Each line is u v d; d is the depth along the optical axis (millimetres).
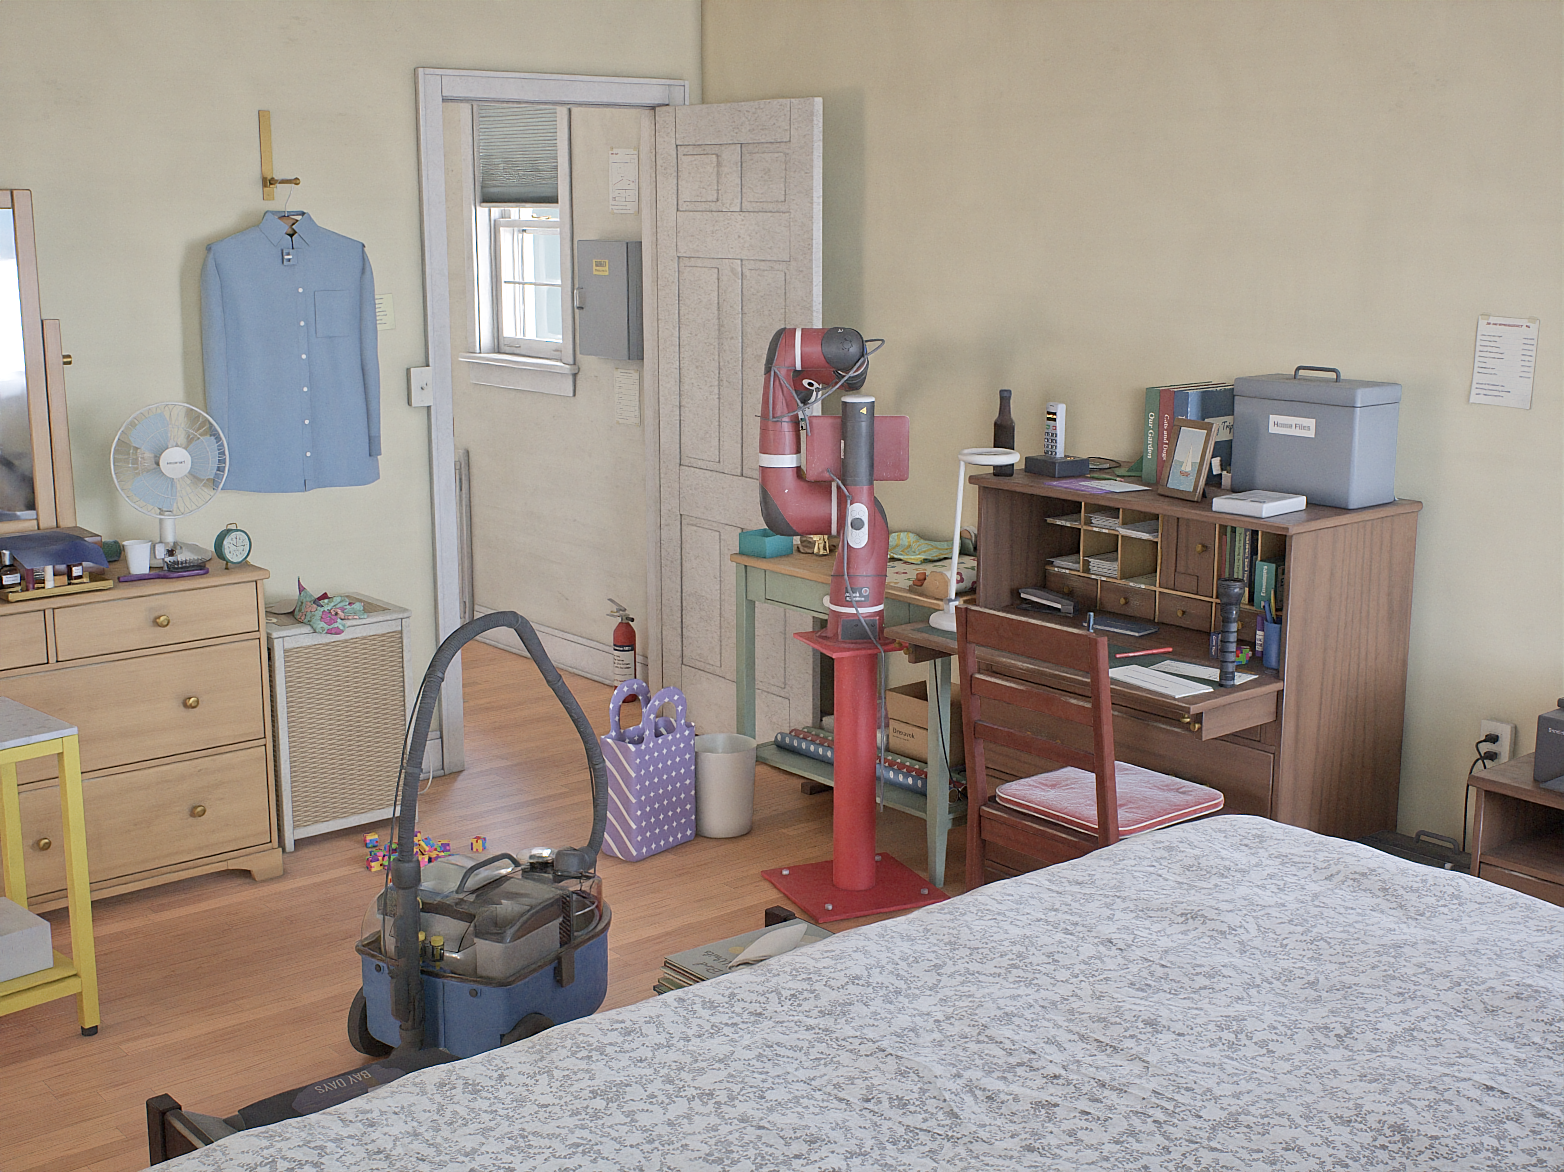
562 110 6699
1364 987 2334
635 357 6478
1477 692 4273
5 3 4718
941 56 5286
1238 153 4576
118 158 4955
